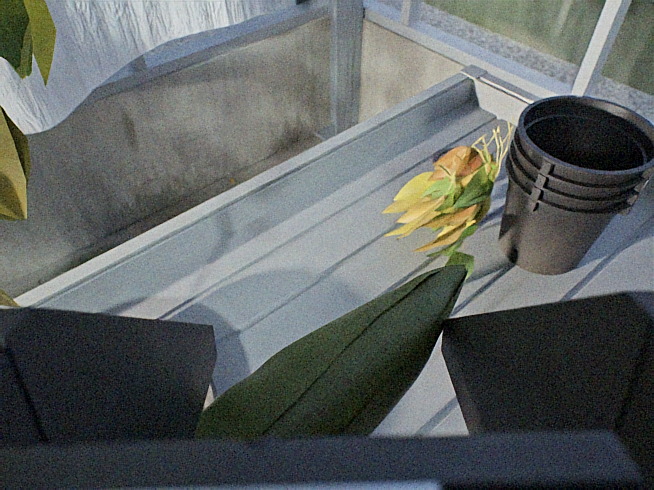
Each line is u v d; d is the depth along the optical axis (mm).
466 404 122
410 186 632
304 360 130
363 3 1703
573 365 68
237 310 552
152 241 561
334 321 141
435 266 591
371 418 129
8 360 53
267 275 584
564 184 474
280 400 123
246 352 516
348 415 124
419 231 630
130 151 1558
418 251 607
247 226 639
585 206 484
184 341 115
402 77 1732
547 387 77
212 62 1570
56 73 1114
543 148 569
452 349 135
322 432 122
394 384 131
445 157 592
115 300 563
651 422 53
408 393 484
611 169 544
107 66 1232
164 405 100
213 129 1715
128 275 560
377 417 131
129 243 559
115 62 1244
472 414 117
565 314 70
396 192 680
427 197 615
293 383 126
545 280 575
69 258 1617
